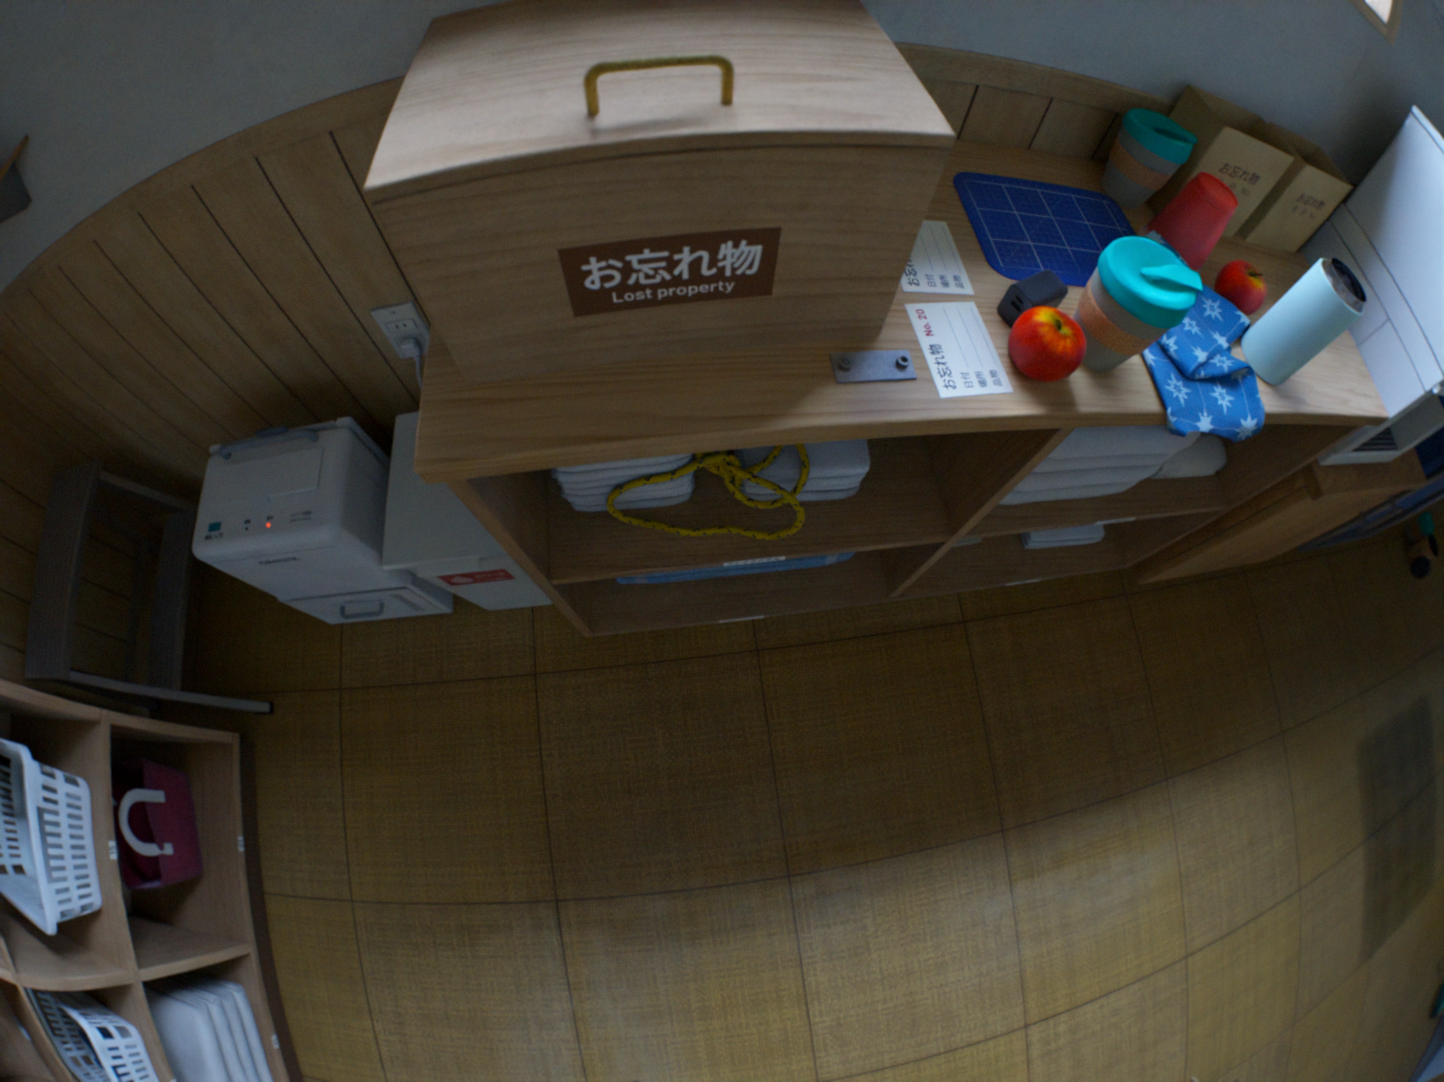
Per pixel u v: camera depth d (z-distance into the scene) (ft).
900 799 3.764
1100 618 4.253
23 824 1.692
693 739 3.822
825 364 1.665
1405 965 3.084
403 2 1.258
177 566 3.139
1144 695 4.072
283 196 1.796
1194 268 1.904
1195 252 1.834
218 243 1.866
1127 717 4.012
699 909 3.471
